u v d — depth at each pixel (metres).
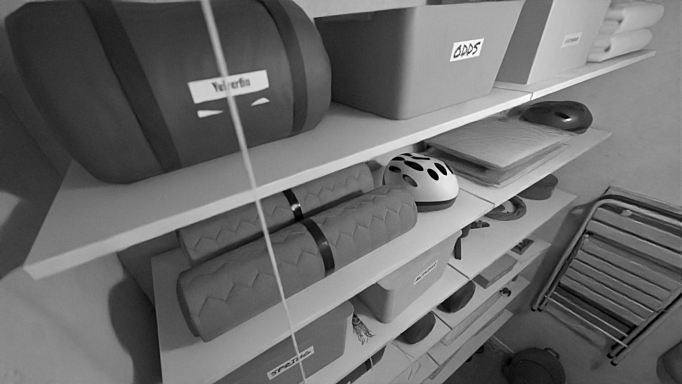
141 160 0.326
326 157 0.400
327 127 0.514
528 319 1.888
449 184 0.732
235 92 0.344
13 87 0.460
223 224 0.601
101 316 0.478
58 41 0.261
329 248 0.540
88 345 0.407
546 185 1.317
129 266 0.702
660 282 1.109
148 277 0.743
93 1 0.294
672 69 1.004
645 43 0.966
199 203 0.316
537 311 1.809
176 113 0.313
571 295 1.589
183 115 0.320
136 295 0.686
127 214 0.307
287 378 0.683
